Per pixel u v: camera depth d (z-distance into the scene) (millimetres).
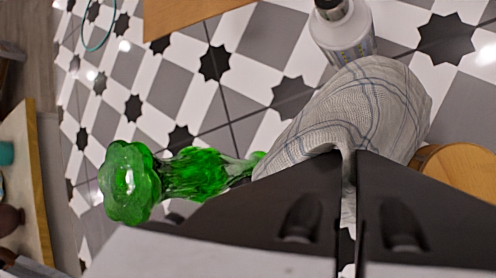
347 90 120
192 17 433
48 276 63
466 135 252
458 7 258
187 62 437
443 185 60
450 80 261
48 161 699
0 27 3034
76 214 585
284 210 58
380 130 112
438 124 266
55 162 716
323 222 52
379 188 63
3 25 2978
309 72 339
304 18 344
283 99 354
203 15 422
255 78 376
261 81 371
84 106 583
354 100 112
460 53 257
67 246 669
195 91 426
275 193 67
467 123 252
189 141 427
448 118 262
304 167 83
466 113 253
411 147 197
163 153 453
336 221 54
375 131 108
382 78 127
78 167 585
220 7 407
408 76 145
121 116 513
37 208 604
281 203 61
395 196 58
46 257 584
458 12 258
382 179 68
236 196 67
